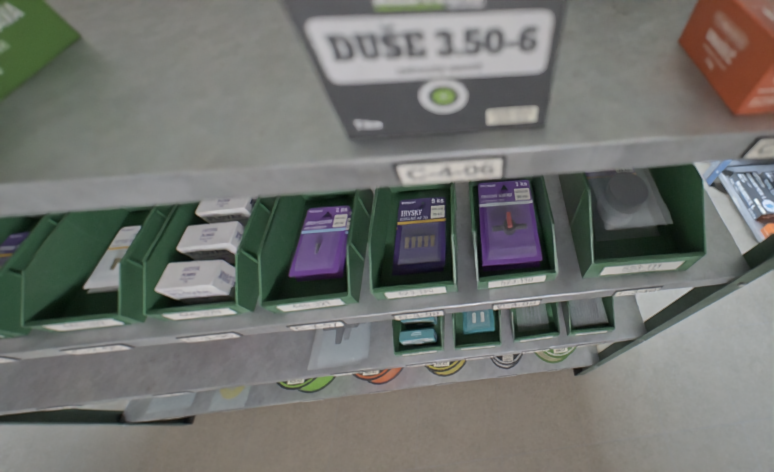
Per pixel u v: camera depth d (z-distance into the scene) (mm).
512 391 1352
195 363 763
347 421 1284
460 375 1142
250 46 269
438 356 781
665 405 1334
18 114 218
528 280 463
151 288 419
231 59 258
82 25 283
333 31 154
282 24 289
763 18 207
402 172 210
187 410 1070
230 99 231
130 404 1077
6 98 227
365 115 195
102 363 760
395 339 765
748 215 1720
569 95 240
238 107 226
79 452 1215
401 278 474
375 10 148
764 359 1439
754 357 1443
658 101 238
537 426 1286
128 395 725
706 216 548
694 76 256
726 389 1370
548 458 1230
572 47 276
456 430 1274
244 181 204
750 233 1804
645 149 222
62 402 715
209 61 256
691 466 1224
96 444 1230
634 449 1250
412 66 173
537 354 1183
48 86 235
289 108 226
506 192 534
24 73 237
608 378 1386
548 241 486
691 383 1381
